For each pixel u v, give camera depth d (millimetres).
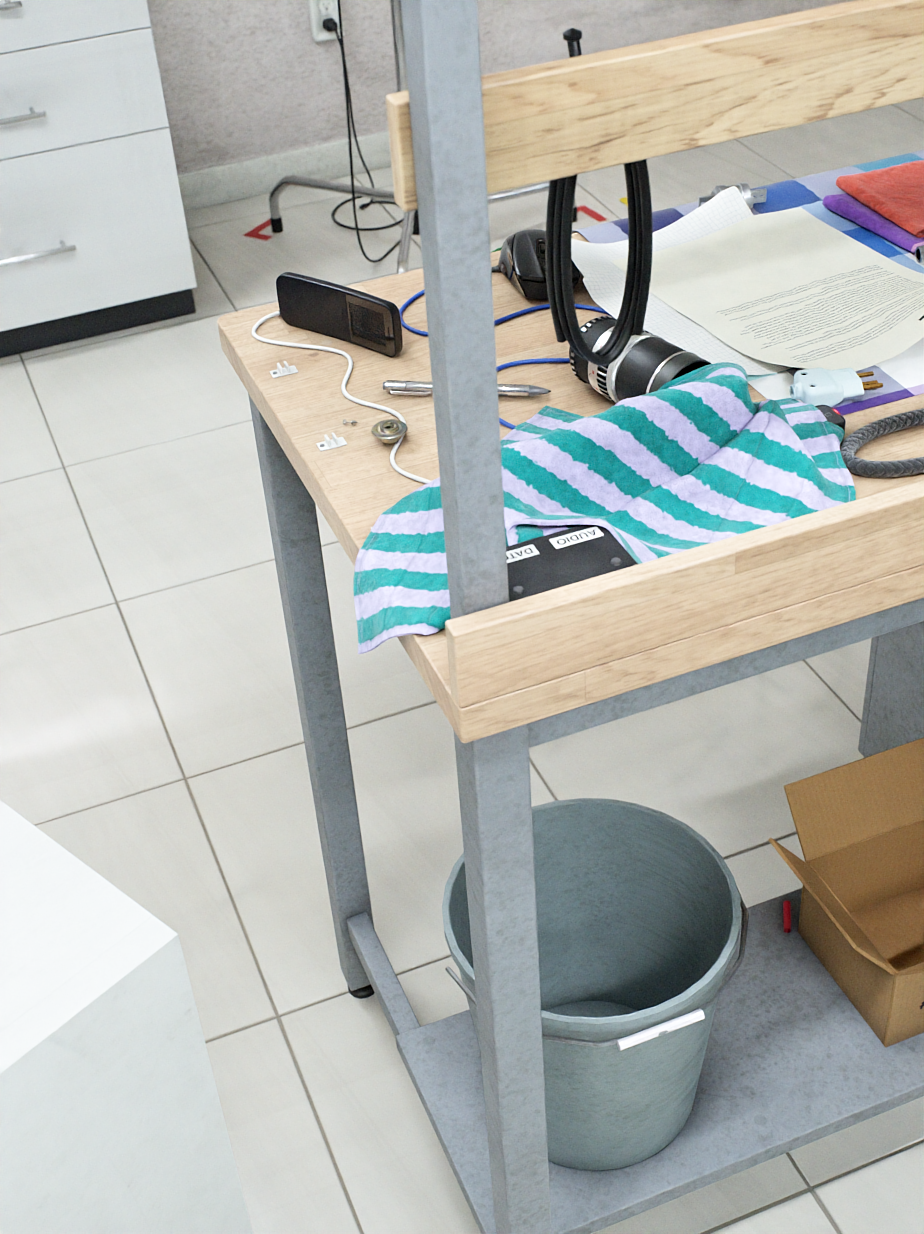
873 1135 1748
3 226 3090
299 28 3698
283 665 2450
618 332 1028
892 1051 1642
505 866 1120
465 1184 1551
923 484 1069
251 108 3760
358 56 3788
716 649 1067
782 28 882
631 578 1006
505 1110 1285
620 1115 1480
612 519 1131
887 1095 1602
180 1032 1072
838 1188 1700
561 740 2279
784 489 1148
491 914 1143
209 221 3771
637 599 1014
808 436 1206
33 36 2919
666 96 878
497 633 985
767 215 1536
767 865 2068
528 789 1085
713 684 1112
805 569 1056
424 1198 1720
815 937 1733
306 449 1265
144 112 3071
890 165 1621
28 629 2560
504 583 989
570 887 1626
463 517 948
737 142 3956
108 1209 1086
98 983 1001
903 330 1339
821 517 1046
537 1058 1262
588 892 1631
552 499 1132
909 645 1919
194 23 3603
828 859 1713
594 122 870
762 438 1148
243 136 3790
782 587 1058
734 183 3763
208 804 2220
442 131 807
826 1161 1726
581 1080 1436
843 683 2340
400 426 1260
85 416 3084
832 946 1699
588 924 1653
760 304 1404
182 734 2337
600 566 1025
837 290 1415
